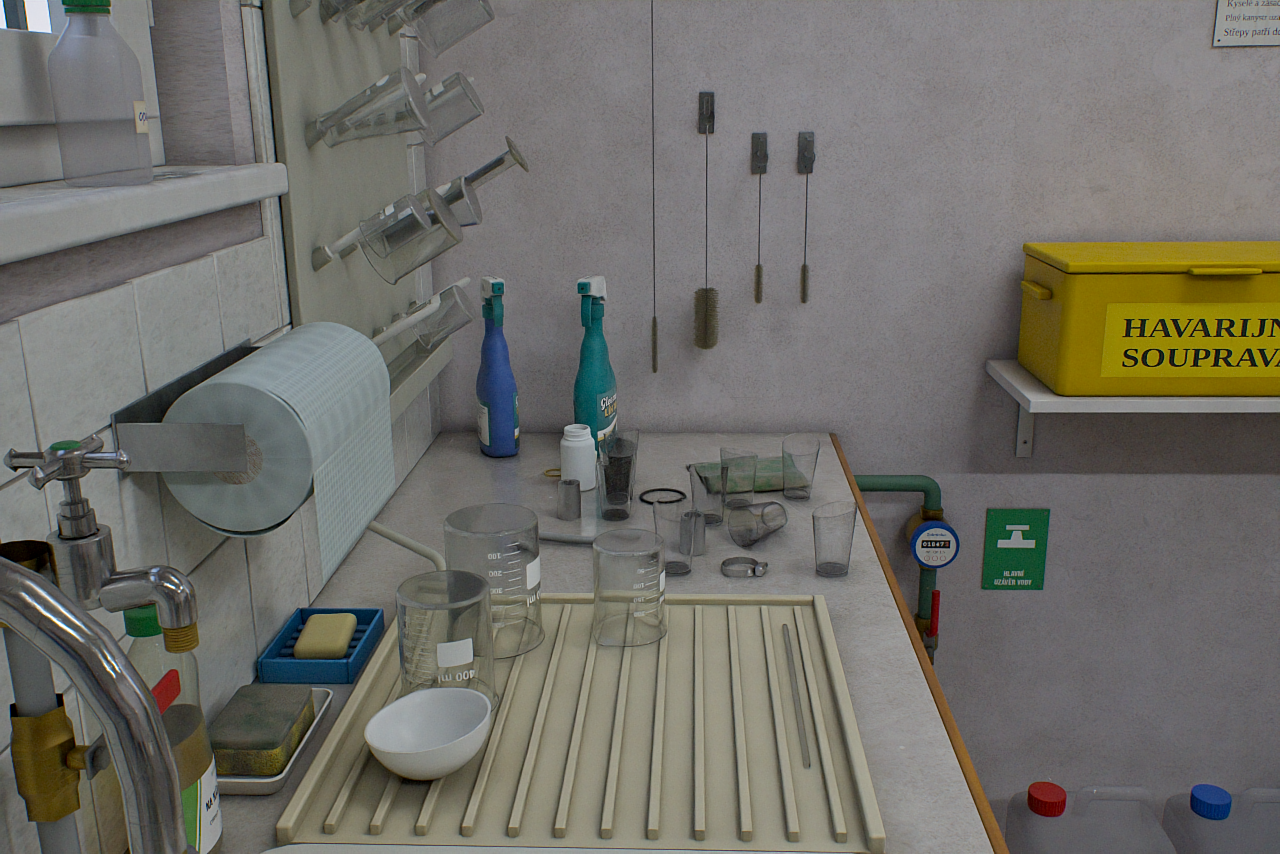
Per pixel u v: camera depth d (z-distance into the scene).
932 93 1.759
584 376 1.759
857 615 1.240
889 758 0.974
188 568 0.969
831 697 1.051
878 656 1.150
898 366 1.874
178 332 0.950
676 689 1.068
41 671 0.670
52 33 0.865
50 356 0.761
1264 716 2.011
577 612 1.223
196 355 0.984
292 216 1.181
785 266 1.839
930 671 1.120
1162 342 1.600
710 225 1.827
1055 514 1.929
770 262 1.838
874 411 1.896
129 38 0.979
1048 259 1.656
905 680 1.102
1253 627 1.968
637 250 1.842
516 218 1.837
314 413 0.882
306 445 0.859
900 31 1.737
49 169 0.893
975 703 2.029
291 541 1.217
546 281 1.862
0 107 0.797
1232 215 1.787
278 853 0.842
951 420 1.894
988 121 1.766
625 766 0.950
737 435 1.896
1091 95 1.749
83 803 0.803
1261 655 1.981
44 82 0.851
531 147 1.807
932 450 1.909
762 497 1.604
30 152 0.868
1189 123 1.754
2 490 0.710
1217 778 2.047
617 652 1.138
